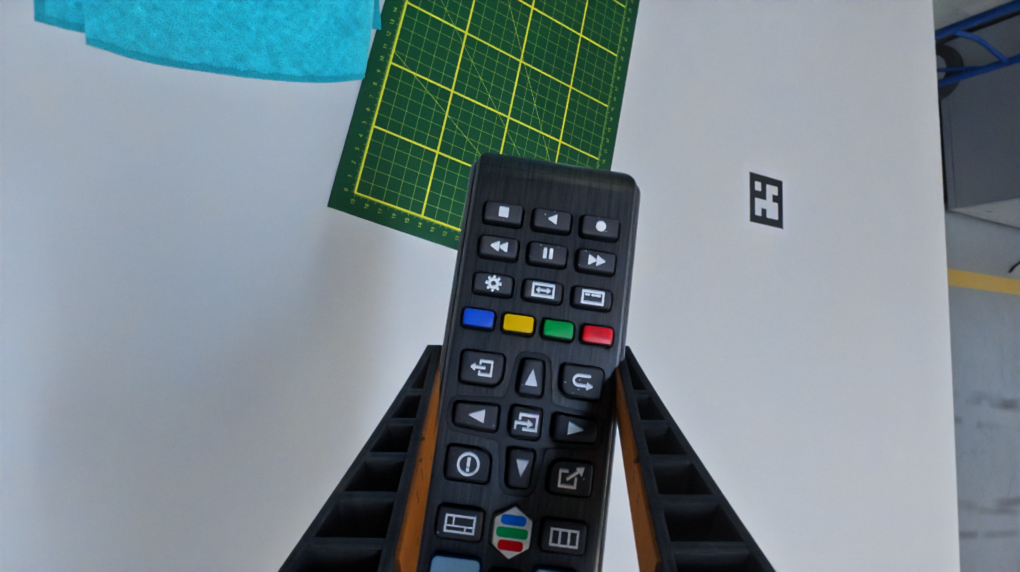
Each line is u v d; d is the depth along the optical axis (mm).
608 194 180
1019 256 2628
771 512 624
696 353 593
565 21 551
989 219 2292
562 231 175
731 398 611
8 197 345
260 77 417
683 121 615
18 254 345
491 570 159
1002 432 2411
